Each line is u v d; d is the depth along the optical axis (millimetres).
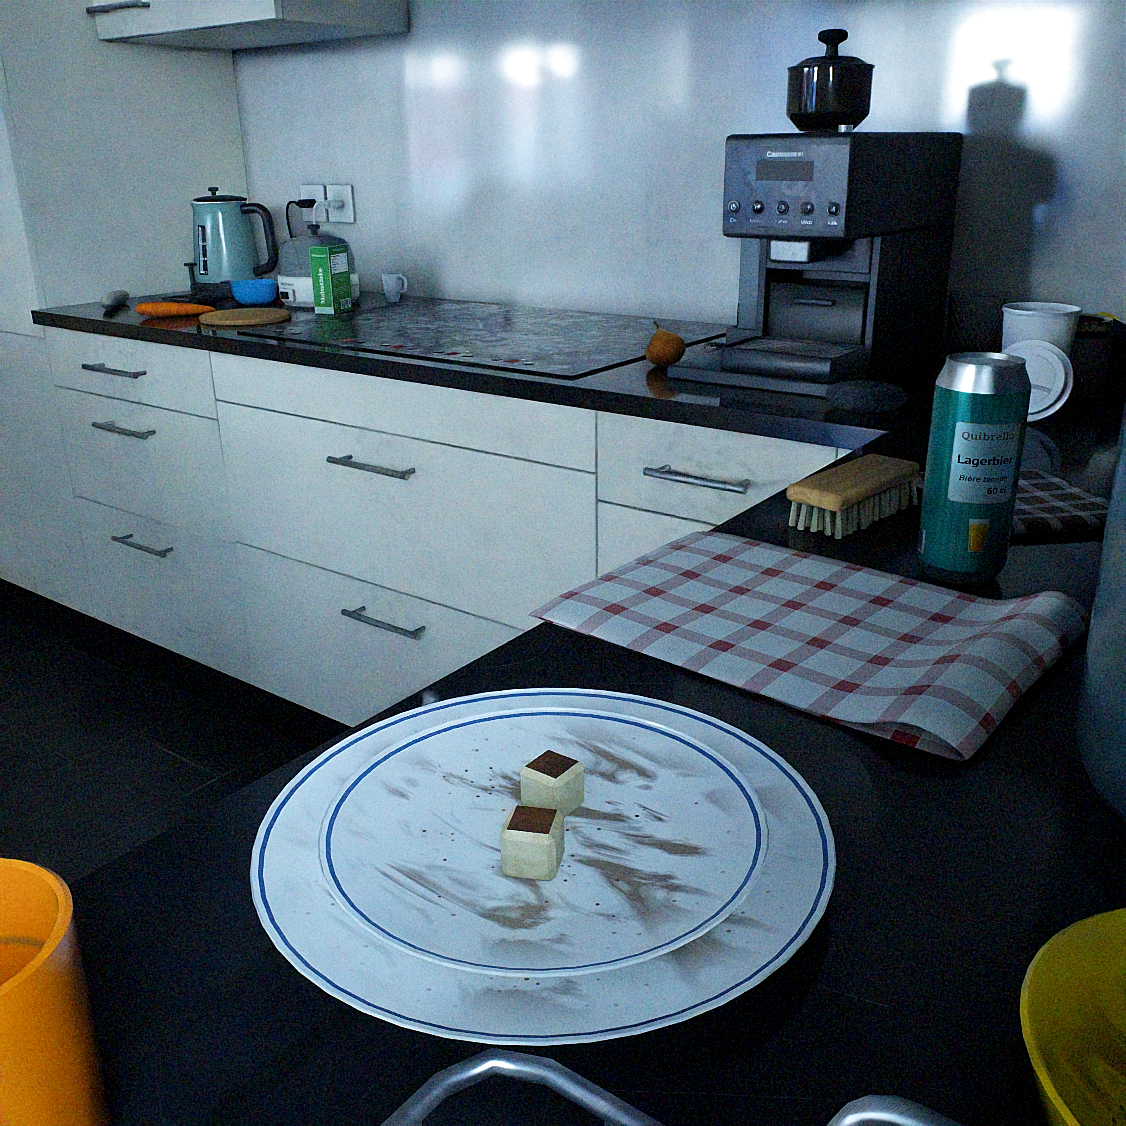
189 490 2223
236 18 2078
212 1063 400
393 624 1950
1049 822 534
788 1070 393
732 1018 417
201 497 2204
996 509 793
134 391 2239
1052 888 486
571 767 521
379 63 2352
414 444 1780
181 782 2222
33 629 2950
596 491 1581
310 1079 392
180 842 528
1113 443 1196
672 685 675
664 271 2077
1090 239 1623
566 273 2216
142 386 2215
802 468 1366
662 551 879
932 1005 422
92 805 2148
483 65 2190
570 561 1649
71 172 2366
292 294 2328
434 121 2307
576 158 2122
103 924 473
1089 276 1638
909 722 596
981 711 606
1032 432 1246
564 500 1620
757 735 616
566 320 2077
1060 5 1558
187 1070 397
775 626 741
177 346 2101
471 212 2319
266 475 2049
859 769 581
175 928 470
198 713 2495
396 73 2331
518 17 2107
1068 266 1651
